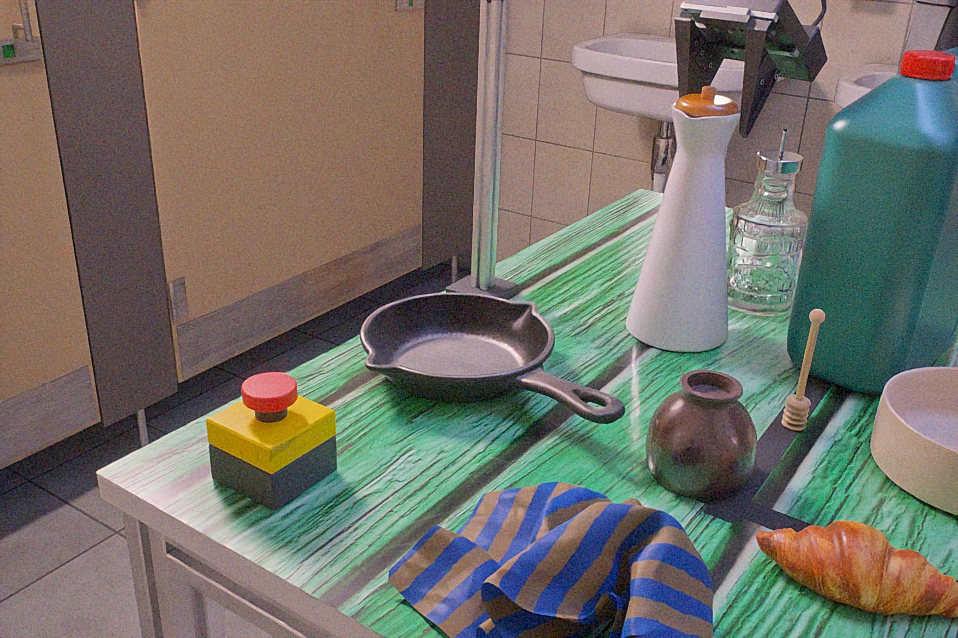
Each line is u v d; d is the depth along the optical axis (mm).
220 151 2046
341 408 808
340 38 2268
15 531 1879
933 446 690
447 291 1027
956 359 939
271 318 2323
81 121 1746
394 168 2583
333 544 643
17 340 1755
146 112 1865
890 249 793
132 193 1883
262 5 2037
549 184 2924
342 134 2366
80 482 2037
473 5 2691
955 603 592
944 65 778
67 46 1683
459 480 717
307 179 2302
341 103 2332
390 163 2562
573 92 2770
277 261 2289
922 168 758
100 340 1913
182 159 1966
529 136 2906
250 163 2130
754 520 685
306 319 2439
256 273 2240
